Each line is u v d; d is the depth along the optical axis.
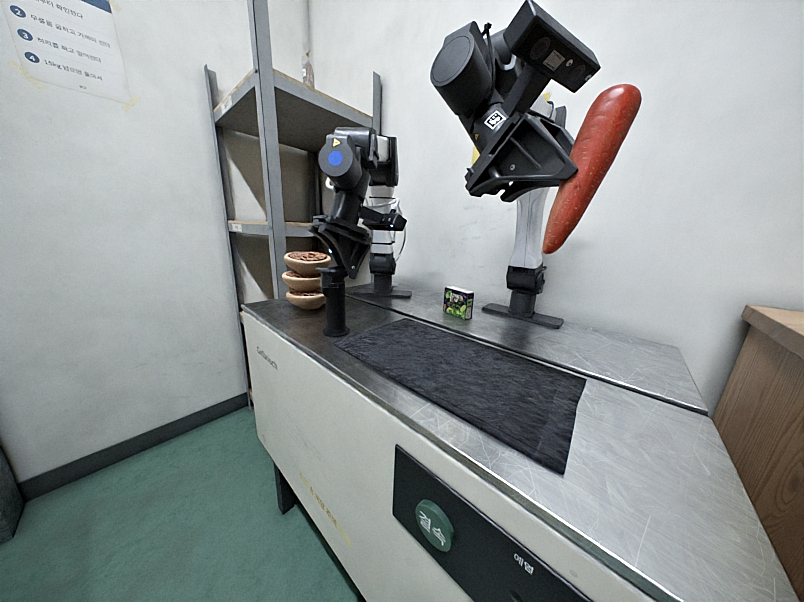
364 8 0.988
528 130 0.269
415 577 0.340
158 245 0.985
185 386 1.141
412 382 0.359
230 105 0.853
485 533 0.244
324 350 0.451
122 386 0.988
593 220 0.620
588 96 0.591
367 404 0.352
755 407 0.403
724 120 0.471
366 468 0.381
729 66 0.458
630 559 0.175
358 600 0.667
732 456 0.429
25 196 0.754
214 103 1.004
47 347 0.837
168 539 0.777
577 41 0.264
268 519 0.840
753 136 0.453
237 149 1.114
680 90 0.499
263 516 0.848
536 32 0.233
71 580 0.683
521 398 0.335
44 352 0.834
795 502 0.294
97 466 0.975
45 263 0.802
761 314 0.418
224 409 1.277
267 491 0.928
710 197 0.495
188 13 0.927
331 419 0.434
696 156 0.499
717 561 0.176
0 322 0.764
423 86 0.871
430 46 0.831
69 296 0.850
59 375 0.867
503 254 0.779
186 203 1.023
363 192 0.475
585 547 0.188
